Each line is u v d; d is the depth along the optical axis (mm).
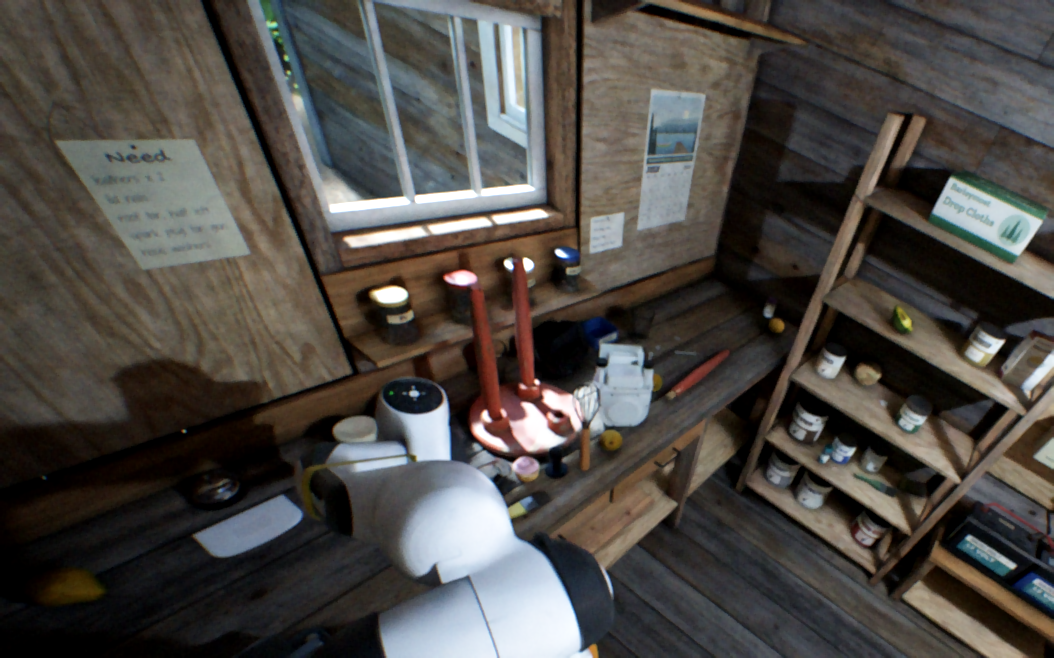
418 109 2834
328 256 971
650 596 2003
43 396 750
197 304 839
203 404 927
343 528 469
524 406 1336
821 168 1827
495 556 409
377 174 3409
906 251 1817
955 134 1557
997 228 1393
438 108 2737
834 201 1862
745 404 2672
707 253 2170
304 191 882
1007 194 1436
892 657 2137
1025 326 1736
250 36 727
